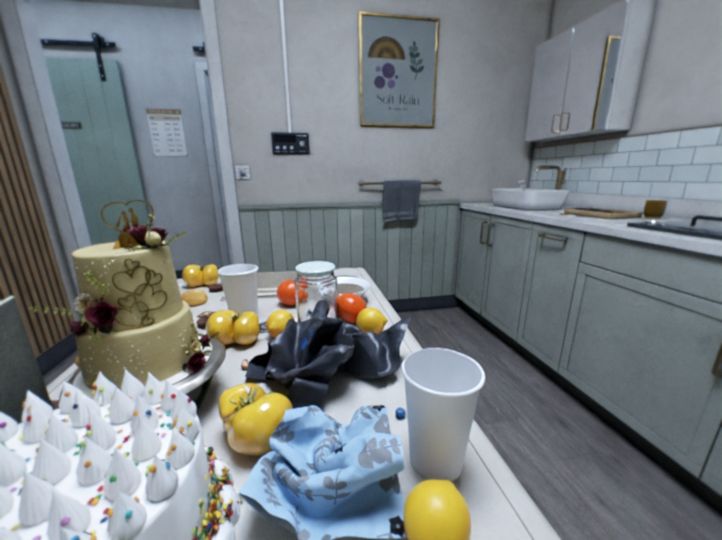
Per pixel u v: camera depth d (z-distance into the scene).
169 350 0.422
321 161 2.120
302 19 1.873
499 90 2.218
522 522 0.316
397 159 2.214
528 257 1.717
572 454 1.226
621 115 1.651
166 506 0.229
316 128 2.057
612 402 1.282
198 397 0.487
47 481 0.238
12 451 0.248
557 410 1.461
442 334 2.186
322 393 0.460
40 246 1.777
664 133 1.522
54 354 1.838
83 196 2.971
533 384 1.647
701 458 0.986
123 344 0.387
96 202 3.006
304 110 2.013
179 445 0.256
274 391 0.513
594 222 1.371
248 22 1.825
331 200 2.205
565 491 1.081
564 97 1.896
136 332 0.393
